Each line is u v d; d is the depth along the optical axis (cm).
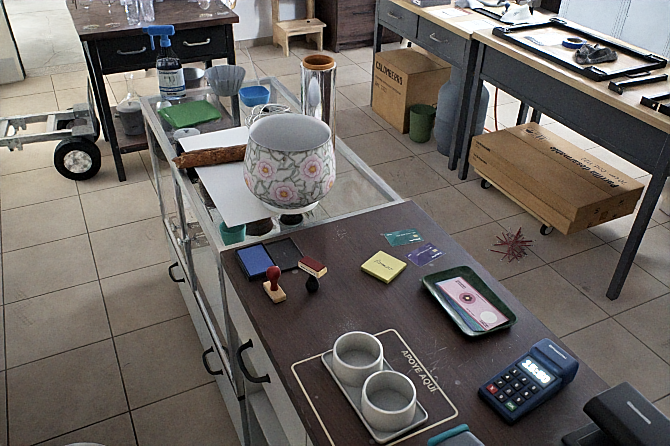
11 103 426.0
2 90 444.6
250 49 528.9
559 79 256.9
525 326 119.9
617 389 94.9
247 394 168.6
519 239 301.9
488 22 319.9
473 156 335.2
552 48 280.9
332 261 135.9
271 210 151.6
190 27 307.1
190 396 218.6
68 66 487.1
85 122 362.9
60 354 234.1
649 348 242.3
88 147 331.2
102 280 270.6
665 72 257.3
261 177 142.0
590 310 259.9
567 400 105.0
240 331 140.6
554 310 259.5
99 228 303.5
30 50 516.3
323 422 100.4
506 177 313.3
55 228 302.9
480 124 357.4
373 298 125.9
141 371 227.8
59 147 326.8
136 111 333.5
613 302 264.4
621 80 248.9
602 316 257.0
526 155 314.1
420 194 335.5
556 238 303.2
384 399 103.8
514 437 98.7
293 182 140.8
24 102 427.8
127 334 243.5
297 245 140.6
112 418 210.3
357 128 402.9
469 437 78.1
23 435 204.1
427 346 114.9
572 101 258.7
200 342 240.5
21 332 243.4
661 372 231.9
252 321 122.6
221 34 320.6
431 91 387.6
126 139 337.4
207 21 309.3
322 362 111.2
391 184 343.8
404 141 388.4
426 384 107.4
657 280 277.4
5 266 277.6
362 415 100.8
